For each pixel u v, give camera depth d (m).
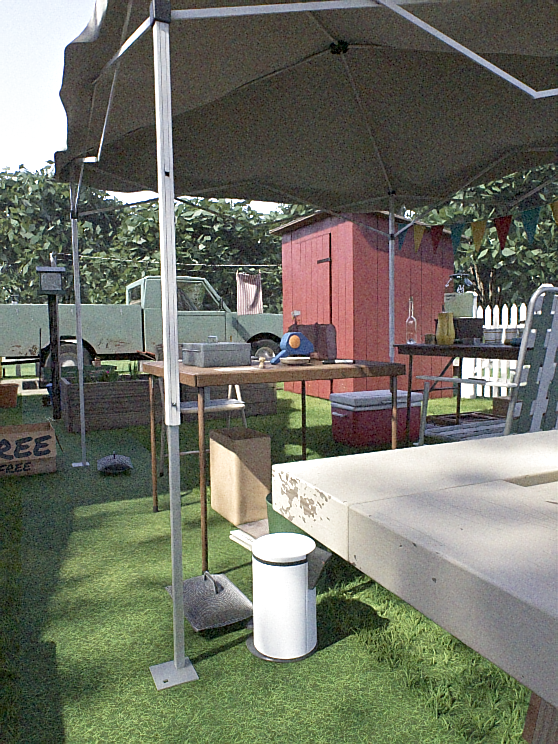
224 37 2.219
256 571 1.455
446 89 2.892
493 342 3.519
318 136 3.482
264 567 1.429
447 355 3.364
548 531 0.278
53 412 5.547
